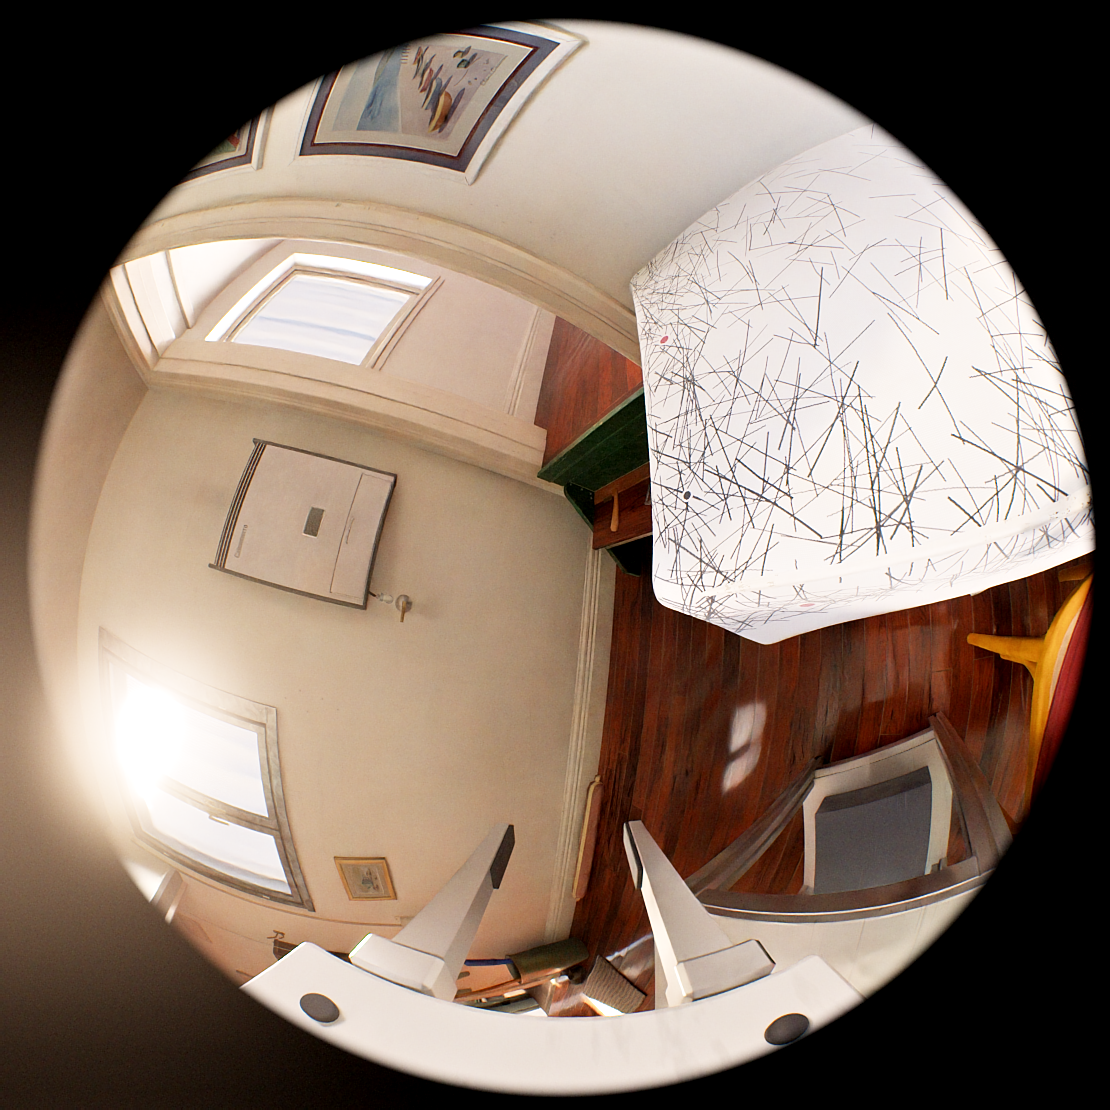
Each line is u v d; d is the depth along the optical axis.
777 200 0.117
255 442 0.640
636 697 1.165
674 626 1.099
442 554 1.078
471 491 1.181
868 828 0.202
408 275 1.162
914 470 0.079
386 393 0.849
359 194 0.187
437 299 1.226
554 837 1.046
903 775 0.225
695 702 0.925
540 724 1.148
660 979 0.100
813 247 0.106
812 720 0.566
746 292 0.181
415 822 0.784
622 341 0.575
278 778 0.548
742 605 0.188
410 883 0.665
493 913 0.768
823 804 0.336
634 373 0.733
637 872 0.059
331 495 0.788
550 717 1.178
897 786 0.210
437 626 1.020
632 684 1.204
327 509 0.776
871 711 0.427
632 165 0.191
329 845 0.565
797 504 0.145
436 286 1.215
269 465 0.668
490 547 1.185
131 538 0.315
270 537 0.657
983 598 0.204
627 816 0.980
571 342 1.236
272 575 0.647
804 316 0.133
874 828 0.191
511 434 1.091
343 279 1.016
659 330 0.290
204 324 0.451
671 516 0.233
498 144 0.157
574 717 1.227
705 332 0.227
